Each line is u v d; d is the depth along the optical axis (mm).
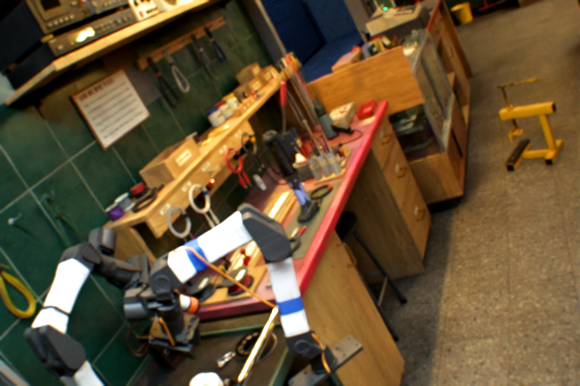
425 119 3188
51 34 1358
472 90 4769
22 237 1417
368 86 2867
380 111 2607
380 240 2684
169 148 1933
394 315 2521
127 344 1465
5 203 1395
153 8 1784
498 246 2573
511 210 2786
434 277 2626
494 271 2422
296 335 1152
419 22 3561
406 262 2703
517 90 4230
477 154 3580
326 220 1797
